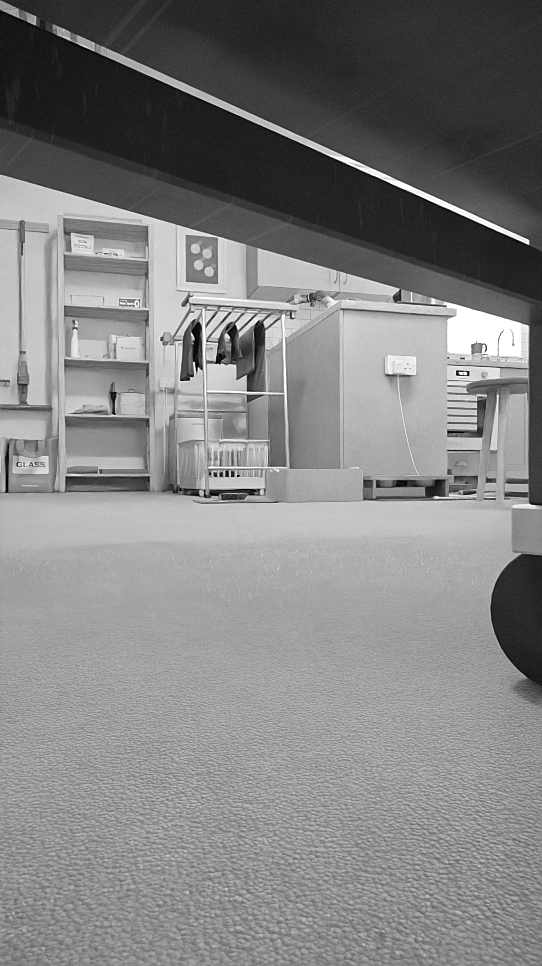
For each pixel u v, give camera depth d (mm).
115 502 2556
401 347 3058
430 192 242
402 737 259
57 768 233
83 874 171
